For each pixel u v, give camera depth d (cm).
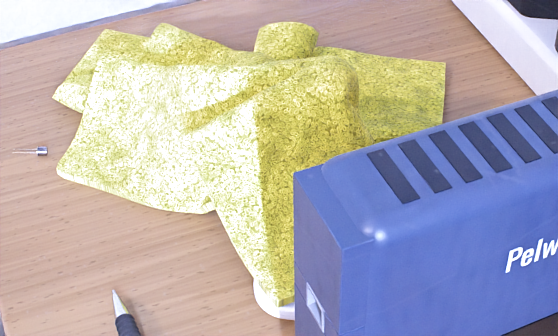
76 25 62.4
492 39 58.7
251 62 51.6
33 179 50.2
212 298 44.8
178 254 46.7
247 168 44.6
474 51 58.7
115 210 48.7
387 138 47.5
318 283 32.5
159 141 49.4
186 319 43.9
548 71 53.7
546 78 54.1
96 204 49.0
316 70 44.5
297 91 44.0
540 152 32.0
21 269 45.7
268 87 46.2
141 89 51.1
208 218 48.4
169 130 48.7
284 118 44.1
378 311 31.9
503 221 31.6
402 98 54.7
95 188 49.8
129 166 50.1
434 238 30.6
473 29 60.4
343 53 57.1
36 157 51.4
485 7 58.5
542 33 55.1
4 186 49.7
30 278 45.3
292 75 45.1
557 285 35.7
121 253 46.6
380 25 60.5
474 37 59.8
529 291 35.1
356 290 30.9
